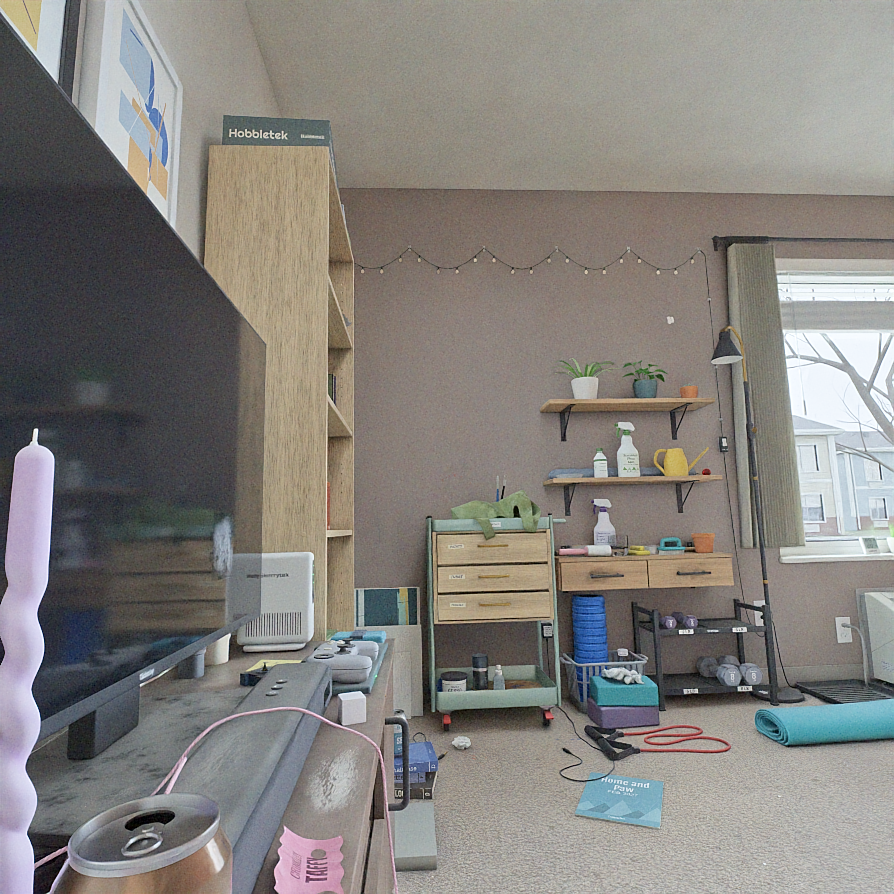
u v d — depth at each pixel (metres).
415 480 2.602
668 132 2.444
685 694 2.490
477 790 1.632
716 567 2.399
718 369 2.764
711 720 2.154
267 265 1.365
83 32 0.892
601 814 1.467
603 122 2.374
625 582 2.368
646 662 2.545
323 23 1.875
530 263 2.786
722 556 2.405
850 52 2.036
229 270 1.358
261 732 0.514
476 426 2.654
